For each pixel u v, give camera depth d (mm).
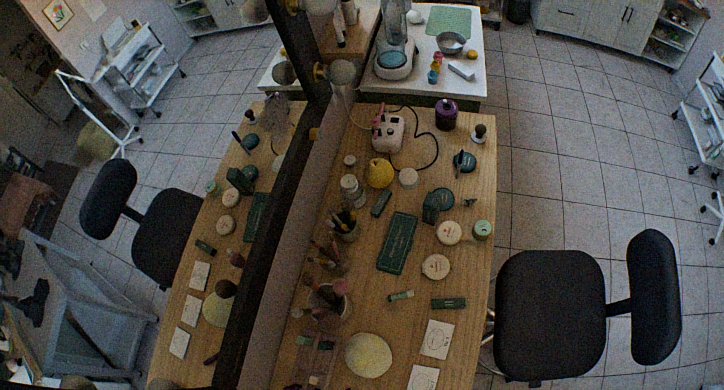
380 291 743
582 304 684
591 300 679
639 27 1571
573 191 1521
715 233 1091
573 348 633
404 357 655
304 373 672
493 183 820
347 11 672
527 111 1837
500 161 1703
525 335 688
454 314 681
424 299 713
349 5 657
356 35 687
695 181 1301
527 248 1440
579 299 693
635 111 1671
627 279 1210
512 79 1988
